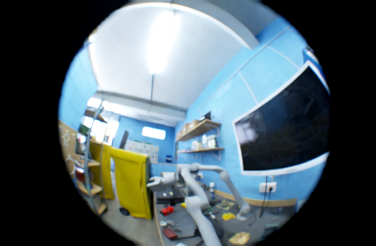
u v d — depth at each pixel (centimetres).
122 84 132.9
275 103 18.2
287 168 9.9
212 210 36.9
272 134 19.3
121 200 37.9
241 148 33.3
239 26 32.8
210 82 158.0
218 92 125.8
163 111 237.1
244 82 77.8
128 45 55.8
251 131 29.0
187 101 219.9
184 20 42.6
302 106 7.5
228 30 47.2
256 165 23.3
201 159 126.3
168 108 250.0
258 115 25.9
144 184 74.3
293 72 19.5
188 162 173.3
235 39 65.0
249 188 43.4
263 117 23.6
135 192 60.5
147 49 78.4
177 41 76.4
